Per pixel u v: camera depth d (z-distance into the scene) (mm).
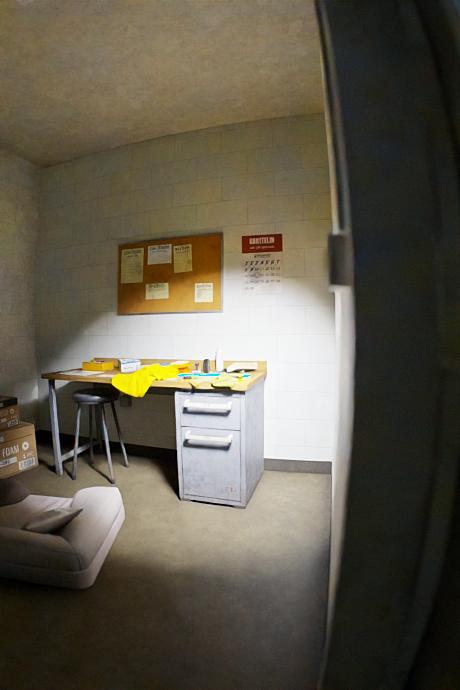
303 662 850
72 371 2399
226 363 2554
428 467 482
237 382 1948
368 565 508
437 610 441
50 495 1986
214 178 2563
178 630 1004
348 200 502
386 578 500
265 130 2445
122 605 1111
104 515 1515
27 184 2849
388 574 499
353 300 507
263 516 1851
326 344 2394
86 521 1406
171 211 2663
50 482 2177
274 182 2445
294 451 2474
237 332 2556
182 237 2626
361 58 481
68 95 1963
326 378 2401
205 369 2383
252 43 1617
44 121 2225
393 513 497
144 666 827
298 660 861
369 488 507
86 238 2884
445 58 396
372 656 505
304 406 2447
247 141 2485
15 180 2701
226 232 2553
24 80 1709
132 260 2743
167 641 947
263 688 756
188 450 2015
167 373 2238
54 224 2983
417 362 485
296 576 1312
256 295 2511
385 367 497
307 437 2447
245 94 2125
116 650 881
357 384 509
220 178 2550
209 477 1987
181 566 1391
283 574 1331
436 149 449
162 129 2557
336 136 715
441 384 463
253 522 1788
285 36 1551
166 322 2701
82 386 2939
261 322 2508
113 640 925
